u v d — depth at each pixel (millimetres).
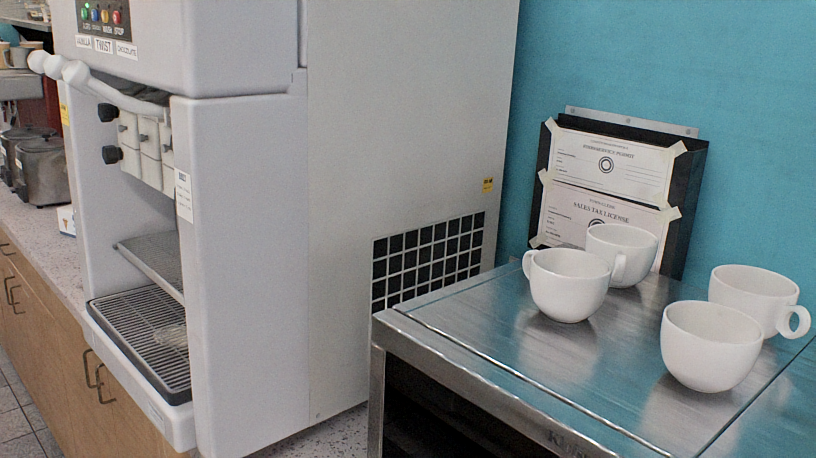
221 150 838
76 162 1223
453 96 1109
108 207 1287
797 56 872
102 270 1314
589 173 1093
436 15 1031
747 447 576
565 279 753
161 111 967
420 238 1151
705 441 583
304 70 894
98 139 1238
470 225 1240
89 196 1256
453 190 1178
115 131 1256
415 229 1133
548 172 1155
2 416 2520
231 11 796
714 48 953
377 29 957
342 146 973
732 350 615
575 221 1133
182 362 1127
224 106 824
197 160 819
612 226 949
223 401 952
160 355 1145
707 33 957
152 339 1196
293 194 937
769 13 888
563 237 1159
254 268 925
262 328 965
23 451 2335
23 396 2654
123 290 1357
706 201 1008
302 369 1044
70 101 1184
